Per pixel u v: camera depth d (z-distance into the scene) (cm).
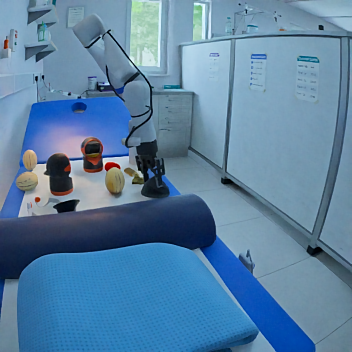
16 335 36.9
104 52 87.4
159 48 340.7
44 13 166.4
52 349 27.7
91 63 311.8
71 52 298.4
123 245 60.9
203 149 309.5
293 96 167.7
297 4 350.4
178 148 344.0
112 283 45.4
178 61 347.0
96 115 165.5
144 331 35.6
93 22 83.5
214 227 69.6
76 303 37.5
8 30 114.1
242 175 239.1
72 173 114.9
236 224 201.8
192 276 48.1
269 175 202.7
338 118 132.6
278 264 155.3
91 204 89.2
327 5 304.7
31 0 162.9
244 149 232.5
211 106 281.2
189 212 69.7
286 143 180.9
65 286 40.4
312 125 154.8
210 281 49.6
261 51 191.6
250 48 204.1
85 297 39.6
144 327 36.5
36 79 200.3
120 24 305.4
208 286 46.5
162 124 320.2
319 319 106.5
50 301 36.8
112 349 31.0
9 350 33.1
